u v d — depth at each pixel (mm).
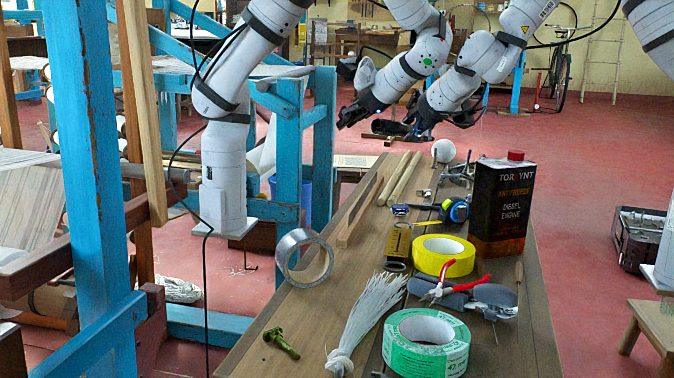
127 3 1264
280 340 812
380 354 810
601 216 3586
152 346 1483
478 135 5760
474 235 1142
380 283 1000
